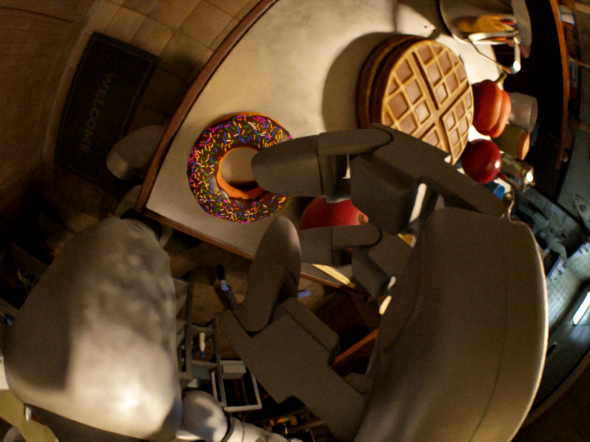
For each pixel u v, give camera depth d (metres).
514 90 0.935
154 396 0.129
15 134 0.278
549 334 1.248
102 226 0.209
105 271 0.171
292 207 0.238
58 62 0.335
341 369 1.635
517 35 0.063
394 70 0.139
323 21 0.131
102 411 0.075
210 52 0.717
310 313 0.063
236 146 0.156
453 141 0.203
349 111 0.191
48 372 0.053
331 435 0.051
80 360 0.086
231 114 0.149
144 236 0.275
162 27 0.554
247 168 0.197
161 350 0.173
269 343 0.056
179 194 0.189
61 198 0.767
